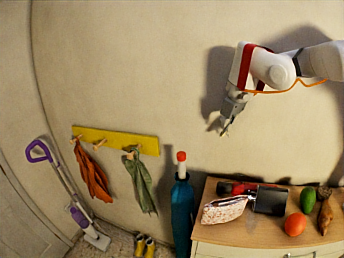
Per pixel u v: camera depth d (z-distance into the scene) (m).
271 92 0.284
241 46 0.275
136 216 1.035
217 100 0.465
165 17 0.384
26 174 0.720
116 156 0.756
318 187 0.416
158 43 0.433
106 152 0.771
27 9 0.446
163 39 0.422
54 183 0.964
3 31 0.357
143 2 0.372
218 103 0.468
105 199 0.886
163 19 0.389
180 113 0.528
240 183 0.489
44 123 0.862
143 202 0.727
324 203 0.342
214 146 0.546
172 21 0.385
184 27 0.386
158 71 0.480
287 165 0.477
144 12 0.390
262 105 0.421
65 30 0.496
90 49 0.512
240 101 0.358
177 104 0.516
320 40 0.252
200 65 0.430
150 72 0.490
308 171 0.452
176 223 0.633
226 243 0.347
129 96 0.561
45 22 0.499
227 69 0.409
